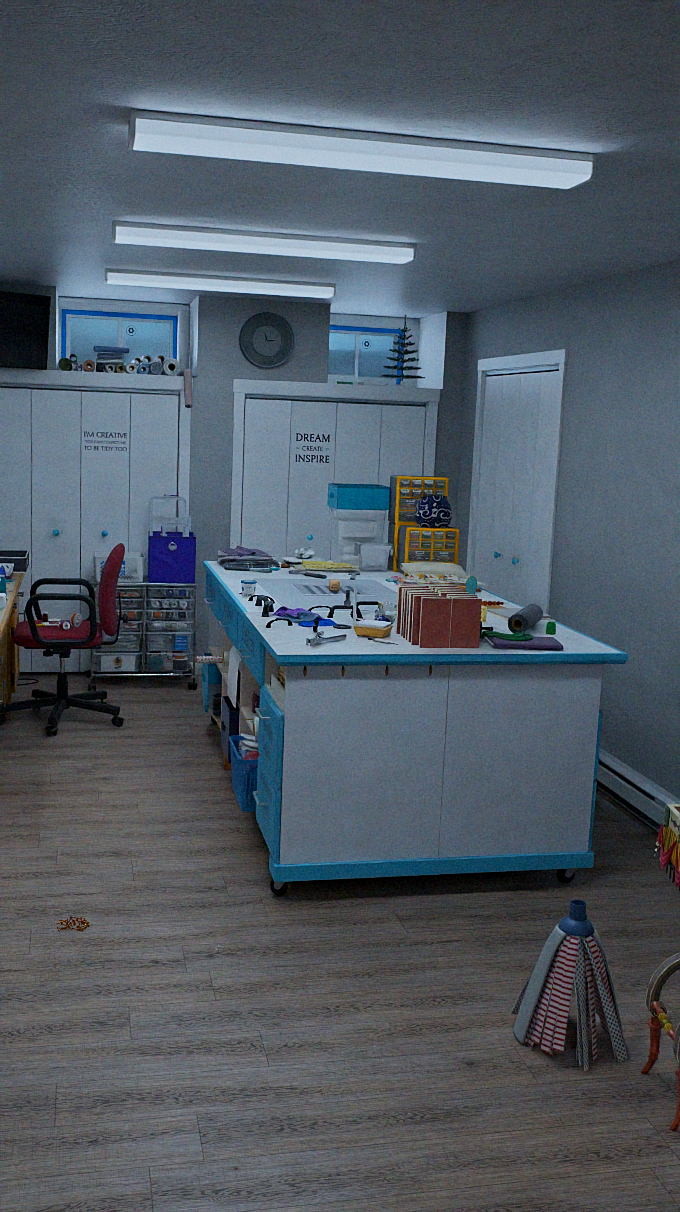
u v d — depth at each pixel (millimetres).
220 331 7160
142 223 4460
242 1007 3301
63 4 2091
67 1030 3140
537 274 5484
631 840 4783
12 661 6362
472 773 4089
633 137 2864
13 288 6863
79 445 7108
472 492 7325
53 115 2885
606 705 5474
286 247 4590
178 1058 3026
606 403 5491
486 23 2098
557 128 2809
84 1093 2854
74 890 4055
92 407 7086
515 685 4067
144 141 2852
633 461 5219
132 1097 2845
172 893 4064
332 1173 2590
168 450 7227
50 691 6891
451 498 7659
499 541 6922
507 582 6789
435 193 3661
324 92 2583
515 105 2624
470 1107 2862
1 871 4194
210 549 7376
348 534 6119
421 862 4088
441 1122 2796
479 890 4203
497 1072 3023
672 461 4874
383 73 2424
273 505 7426
